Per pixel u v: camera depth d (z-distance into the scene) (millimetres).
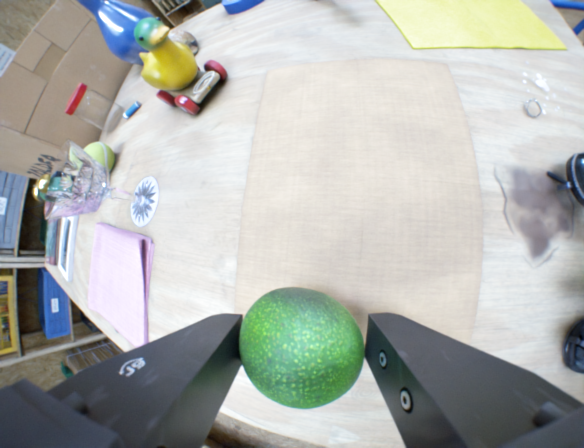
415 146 136
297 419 137
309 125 165
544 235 95
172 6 1503
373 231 140
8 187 590
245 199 173
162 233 207
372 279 136
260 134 178
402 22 153
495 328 102
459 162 124
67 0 154
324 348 57
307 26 192
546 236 94
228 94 207
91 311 261
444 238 123
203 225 189
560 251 88
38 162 278
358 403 126
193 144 210
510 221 109
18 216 660
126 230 229
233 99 202
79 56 225
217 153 196
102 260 245
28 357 608
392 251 134
